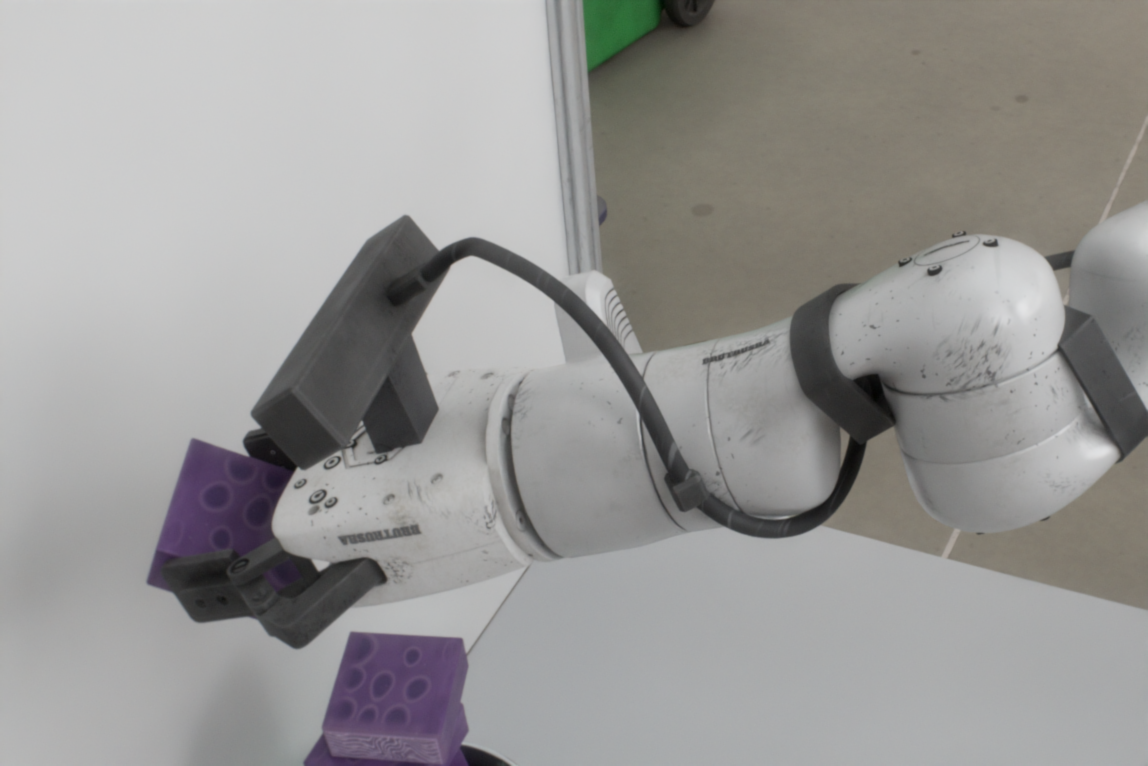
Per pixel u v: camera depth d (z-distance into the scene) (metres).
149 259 0.749
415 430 0.596
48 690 0.736
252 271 0.836
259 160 0.818
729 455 0.552
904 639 1.221
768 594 1.260
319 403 0.535
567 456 0.567
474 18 0.999
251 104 0.799
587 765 1.124
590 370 0.583
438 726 0.799
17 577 0.700
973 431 0.527
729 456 0.552
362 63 0.890
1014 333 0.517
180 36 0.729
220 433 0.840
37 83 0.643
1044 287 0.525
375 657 0.836
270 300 0.859
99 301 0.719
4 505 0.682
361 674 0.827
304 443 0.540
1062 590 1.260
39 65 0.641
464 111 1.017
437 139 0.993
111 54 0.685
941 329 0.516
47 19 0.638
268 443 0.683
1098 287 0.573
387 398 0.586
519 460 0.573
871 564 1.286
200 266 0.790
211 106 0.767
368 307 0.579
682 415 0.557
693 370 0.564
